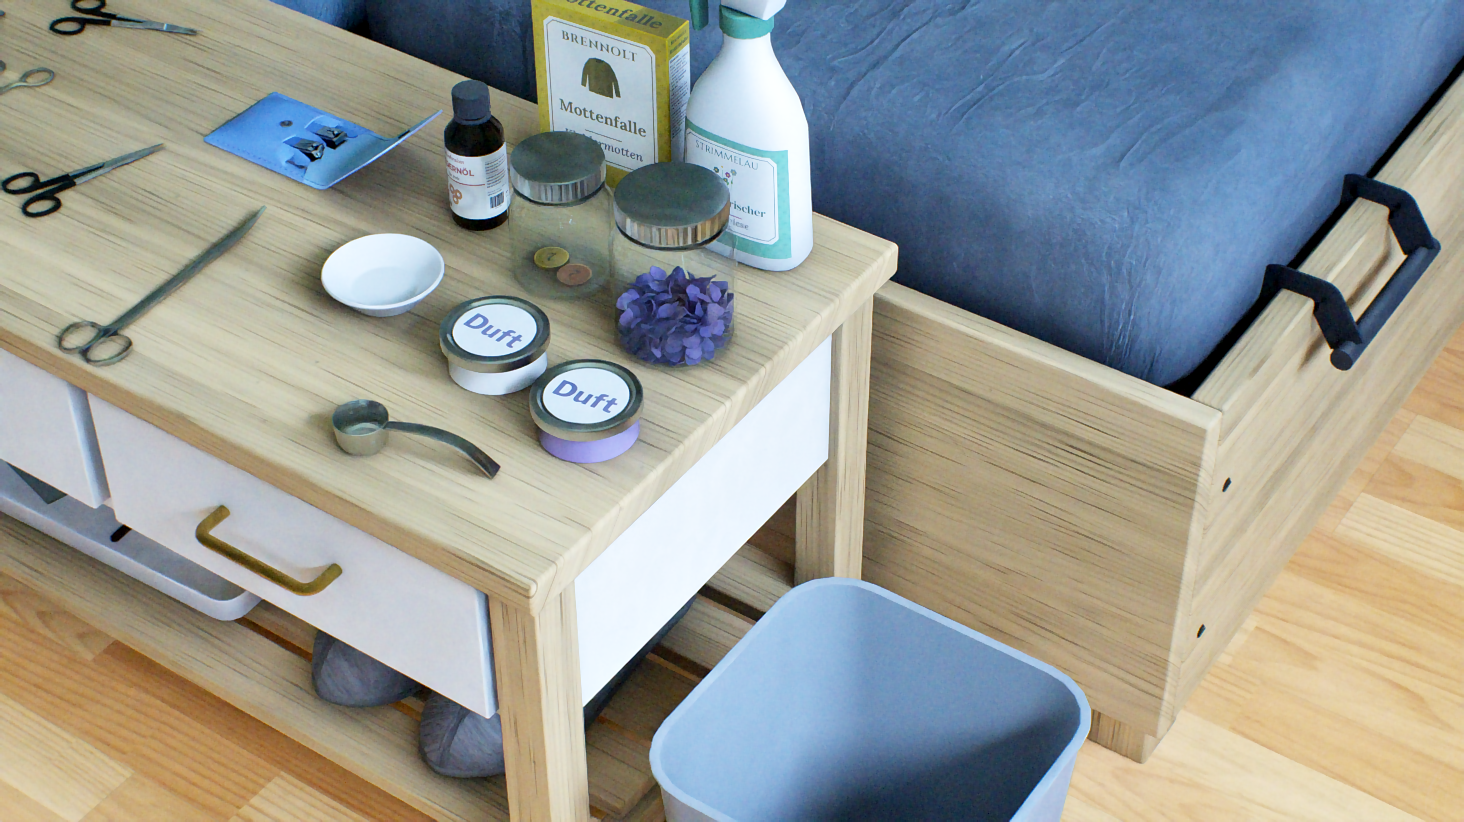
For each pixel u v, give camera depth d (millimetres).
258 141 1761
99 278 1650
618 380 1518
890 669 1699
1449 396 2263
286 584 1540
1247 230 1656
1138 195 1629
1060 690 1607
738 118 1584
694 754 1615
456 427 1528
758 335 1599
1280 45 1766
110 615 1856
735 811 1698
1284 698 1968
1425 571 2082
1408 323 2035
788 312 1618
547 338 1551
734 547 1686
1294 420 1823
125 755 1926
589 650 1556
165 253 1672
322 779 1906
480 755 1700
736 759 1672
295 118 1781
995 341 1707
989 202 1674
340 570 1552
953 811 1736
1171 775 1905
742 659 1630
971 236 1702
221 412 1540
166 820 1874
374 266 1645
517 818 1607
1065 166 1651
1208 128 1680
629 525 1489
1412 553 2099
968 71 1743
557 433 1484
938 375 1758
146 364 1578
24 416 1690
